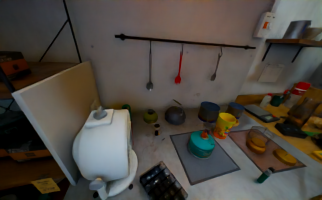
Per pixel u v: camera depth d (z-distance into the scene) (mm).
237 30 623
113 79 591
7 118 469
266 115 775
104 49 515
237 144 545
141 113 726
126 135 266
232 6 557
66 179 655
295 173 437
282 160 473
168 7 496
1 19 403
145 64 593
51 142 259
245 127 672
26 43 450
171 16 515
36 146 372
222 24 588
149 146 502
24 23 422
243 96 902
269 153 511
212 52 652
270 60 803
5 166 378
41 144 376
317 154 509
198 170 418
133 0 456
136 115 703
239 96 890
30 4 402
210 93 803
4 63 250
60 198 577
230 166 441
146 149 487
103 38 494
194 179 389
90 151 238
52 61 499
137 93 664
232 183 389
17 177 352
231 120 562
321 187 398
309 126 728
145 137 547
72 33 441
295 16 680
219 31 602
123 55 546
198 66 674
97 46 503
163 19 513
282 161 473
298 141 597
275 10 620
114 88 616
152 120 625
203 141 449
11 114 488
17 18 411
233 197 352
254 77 847
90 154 237
